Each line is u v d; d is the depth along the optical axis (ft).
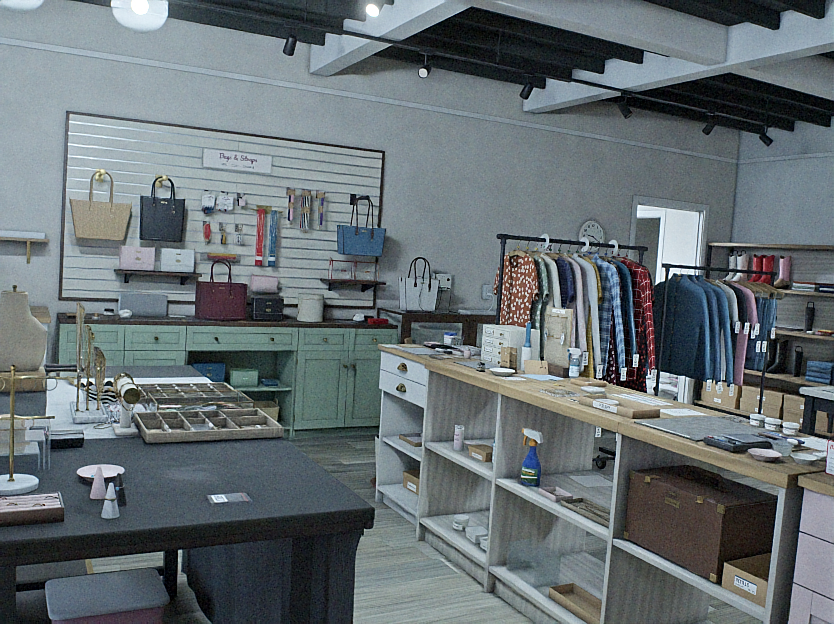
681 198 25.712
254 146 18.856
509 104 22.227
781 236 25.200
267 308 18.389
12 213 16.565
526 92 17.322
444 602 10.282
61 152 16.911
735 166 26.795
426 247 21.392
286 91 19.159
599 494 10.091
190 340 17.185
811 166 24.255
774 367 24.345
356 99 20.039
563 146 23.251
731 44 15.823
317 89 19.503
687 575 7.514
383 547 12.106
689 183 25.825
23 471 5.221
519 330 11.915
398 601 10.223
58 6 16.593
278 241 19.360
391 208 20.790
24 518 4.250
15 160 16.495
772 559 6.632
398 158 20.751
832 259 23.503
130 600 8.400
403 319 19.470
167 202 17.184
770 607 6.627
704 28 15.570
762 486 16.985
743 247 26.062
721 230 26.743
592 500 9.810
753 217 26.203
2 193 16.437
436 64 19.858
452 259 21.812
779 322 25.143
